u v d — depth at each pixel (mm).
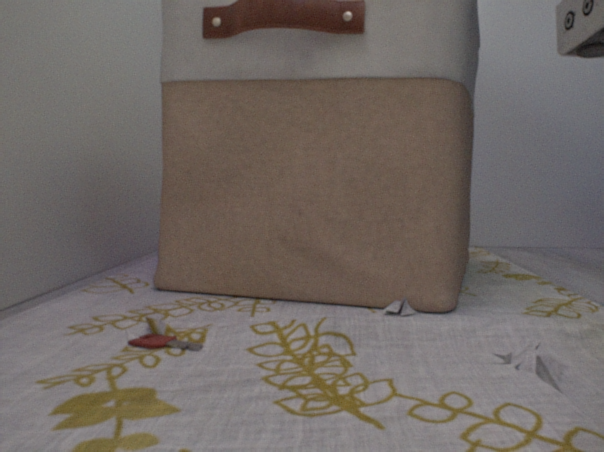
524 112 961
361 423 245
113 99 626
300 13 444
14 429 230
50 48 489
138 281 555
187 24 493
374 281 461
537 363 313
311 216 470
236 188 491
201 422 242
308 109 473
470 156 657
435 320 379
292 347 346
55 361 314
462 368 322
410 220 454
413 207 453
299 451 218
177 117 500
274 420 246
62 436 225
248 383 289
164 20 507
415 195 452
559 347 363
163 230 512
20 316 409
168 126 504
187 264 503
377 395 278
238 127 486
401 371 314
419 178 451
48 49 486
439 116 451
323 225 469
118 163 645
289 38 472
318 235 470
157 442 222
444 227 451
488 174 957
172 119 502
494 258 804
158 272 511
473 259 787
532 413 261
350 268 465
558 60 965
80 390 273
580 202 977
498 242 962
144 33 718
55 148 502
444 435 236
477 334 367
